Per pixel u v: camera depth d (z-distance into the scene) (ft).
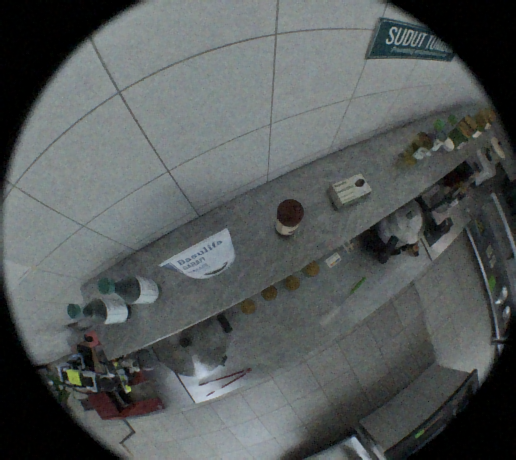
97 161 0.875
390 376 5.580
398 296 6.203
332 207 2.075
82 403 2.429
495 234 6.080
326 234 2.015
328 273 3.763
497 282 5.573
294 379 5.648
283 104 1.233
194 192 1.657
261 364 3.400
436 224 3.957
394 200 2.107
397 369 5.628
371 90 1.422
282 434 5.156
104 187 1.056
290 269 1.941
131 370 2.785
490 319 5.828
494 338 5.297
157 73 0.672
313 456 4.406
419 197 4.089
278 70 0.956
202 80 0.824
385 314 6.079
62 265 1.366
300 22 0.691
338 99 1.397
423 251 3.860
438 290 6.220
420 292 6.219
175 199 1.599
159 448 4.787
